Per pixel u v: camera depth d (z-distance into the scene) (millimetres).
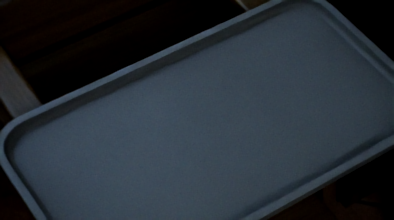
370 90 918
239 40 959
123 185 842
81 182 844
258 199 835
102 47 1163
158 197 835
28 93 921
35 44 1077
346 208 1593
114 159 861
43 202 830
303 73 931
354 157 848
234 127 886
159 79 924
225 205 830
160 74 928
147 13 1202
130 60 1150
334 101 908
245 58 943
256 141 876
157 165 857
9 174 831
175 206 829
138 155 864
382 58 926
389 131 886
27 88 925
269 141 876
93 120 890
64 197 833
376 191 1616
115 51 1159
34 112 877
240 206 830
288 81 924
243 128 886
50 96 1112
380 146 856
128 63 1147
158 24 1190
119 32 1180
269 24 974
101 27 1454
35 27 1045
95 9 1087
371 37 1071
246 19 963
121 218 820
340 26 966
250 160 862
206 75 928
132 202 831
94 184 843
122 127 885
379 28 1040
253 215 807
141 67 917
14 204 1590
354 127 888
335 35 965
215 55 945
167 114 896
